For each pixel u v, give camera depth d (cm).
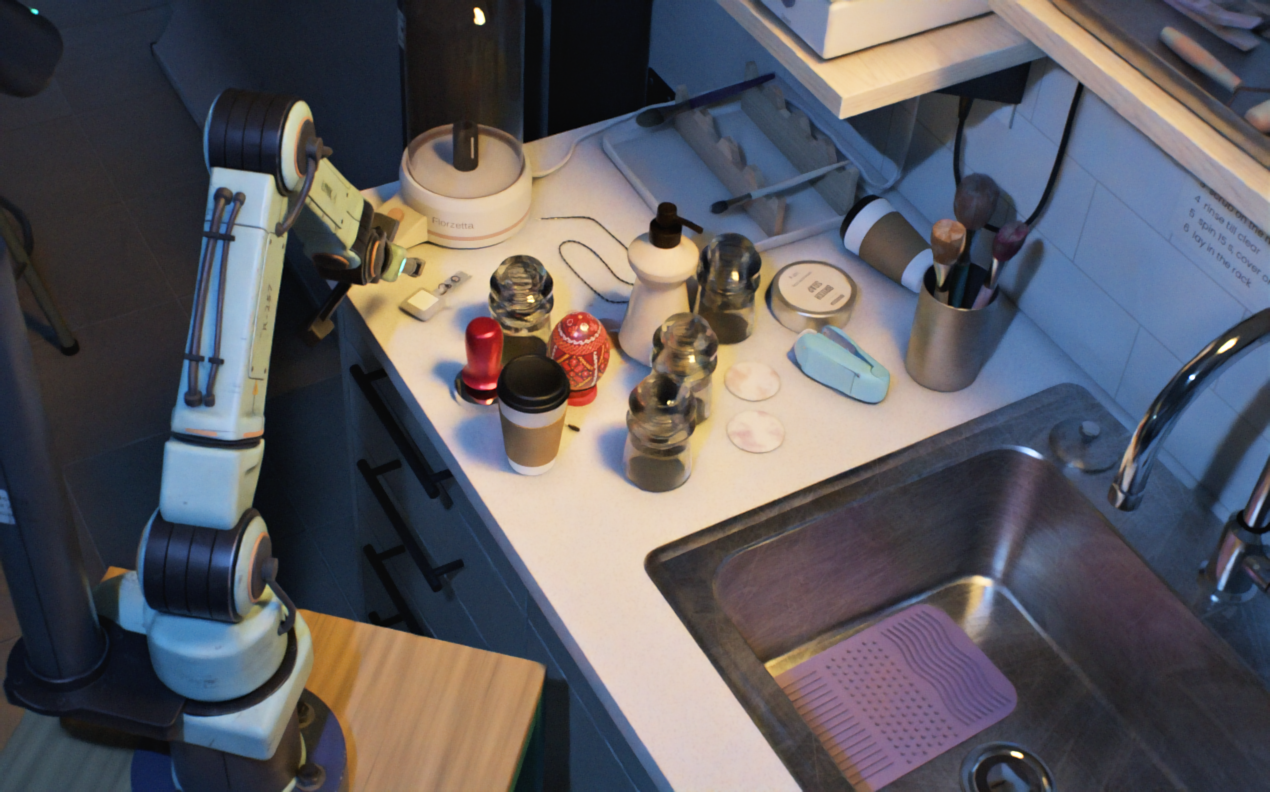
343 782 140.1
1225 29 133.4
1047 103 168.4
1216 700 155.1
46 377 293.4
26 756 144.3
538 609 168.0
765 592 162.3
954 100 181.2
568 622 149.9
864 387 169.3
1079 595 167.9
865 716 165.2
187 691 125.7
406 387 169.6
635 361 173.4
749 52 215.8
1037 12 135.2
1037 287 178.7
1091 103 162.9
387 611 222.8
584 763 170.4
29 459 110.8
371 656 153.6
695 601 152.0
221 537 119.5
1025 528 172.3
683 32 229.0
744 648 148.8
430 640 155.2
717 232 187.6
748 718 144.0
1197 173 125.0
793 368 174.0
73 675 125.6
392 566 213.2
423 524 194.8
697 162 196.2
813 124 203.5
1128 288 166.5
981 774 161.7
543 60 271.0
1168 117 126.2
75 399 290.2
